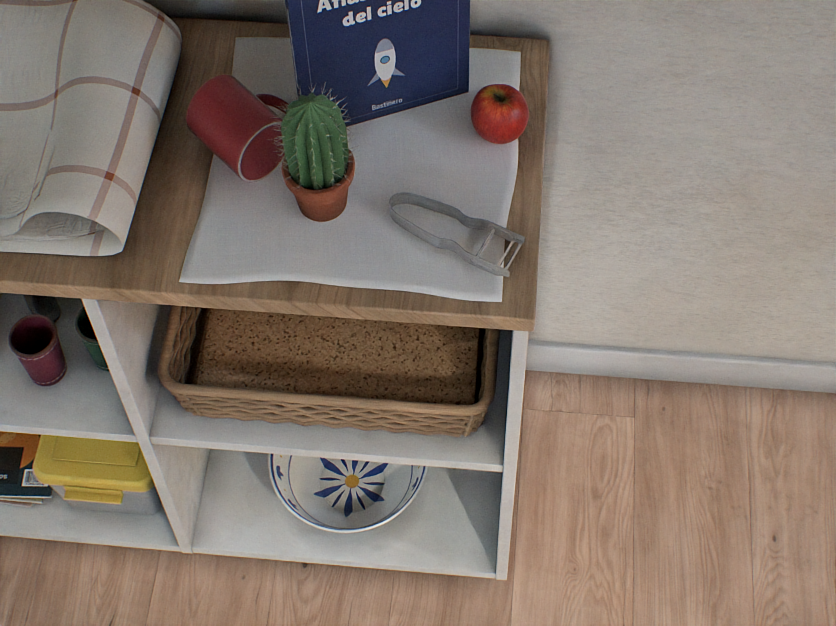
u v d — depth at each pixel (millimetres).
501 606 2103
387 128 1602
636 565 2136
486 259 1498
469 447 1773
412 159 1576
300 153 1424
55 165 1481
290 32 1460
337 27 1469
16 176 1556
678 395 2300
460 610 2100
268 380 1804
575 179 1920
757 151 1835
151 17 1592
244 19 1722
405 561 2061
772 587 2113
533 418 2280
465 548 2071
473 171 1565
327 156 1429
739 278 2076
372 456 1771
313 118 1403
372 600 2111
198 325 1869
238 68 1656
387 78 1561
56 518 2106
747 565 2133
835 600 2100
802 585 2114
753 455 2237
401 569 2068
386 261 1498
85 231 1510
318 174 1449
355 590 2120
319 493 2111
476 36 1681
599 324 2216
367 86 1560
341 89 1549
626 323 2206
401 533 2086
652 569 2132
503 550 1971
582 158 1881
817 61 1686
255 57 1666
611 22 1667
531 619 2091
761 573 2126
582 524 2175
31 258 1508
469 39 1558
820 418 2272
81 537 2089
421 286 1480
